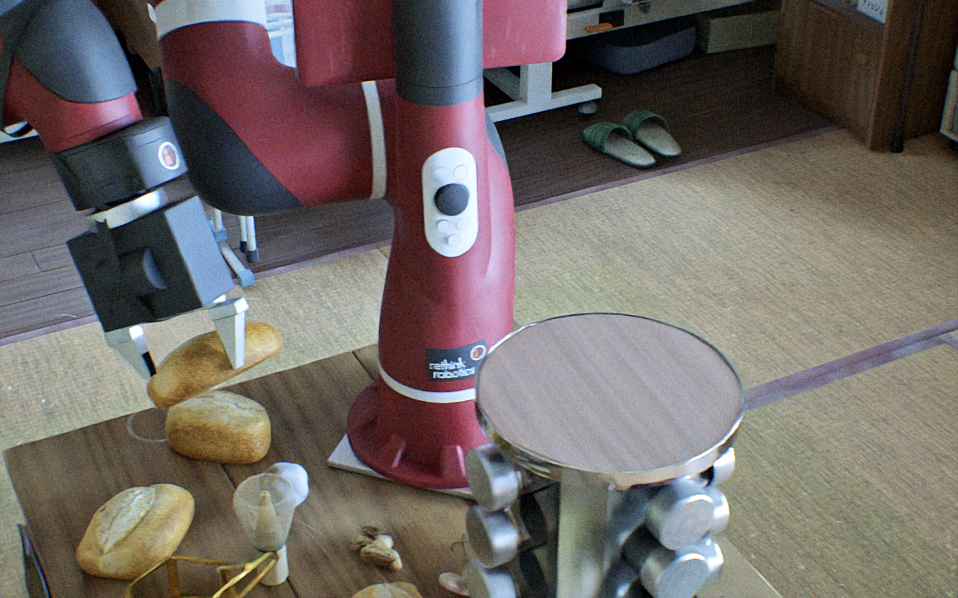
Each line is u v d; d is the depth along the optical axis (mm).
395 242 1402
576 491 1078
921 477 2540
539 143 3667
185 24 1347
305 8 1266
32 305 3031
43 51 1157
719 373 1127
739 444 2622
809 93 3781
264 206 1364
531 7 1317
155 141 1179
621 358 1145
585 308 3011
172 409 1510
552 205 3390
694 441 1055
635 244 3234
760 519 2448
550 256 3191
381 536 1372
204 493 1448
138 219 1198
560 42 1346
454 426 1439
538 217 3341
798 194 3433
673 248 3219
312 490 1451
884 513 2460
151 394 1255
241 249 3202
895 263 3161
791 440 2631
